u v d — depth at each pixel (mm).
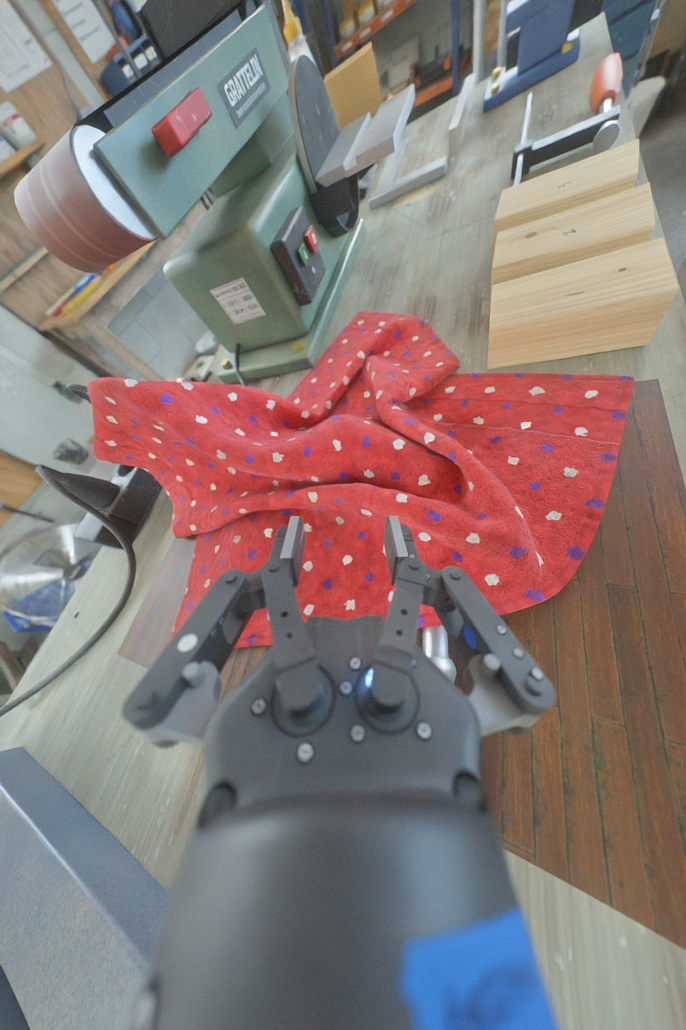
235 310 391
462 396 279
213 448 243
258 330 412
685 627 157
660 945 122
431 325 351
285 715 83
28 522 1639
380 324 385
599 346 243
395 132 332
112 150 225
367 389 336
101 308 1371
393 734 80
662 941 123
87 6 1484
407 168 600
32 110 1392
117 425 288
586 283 233
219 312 400
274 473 252
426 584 130
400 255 454
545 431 232
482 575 193
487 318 320
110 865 200
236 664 247
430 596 132
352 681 91
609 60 403
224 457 245
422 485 220
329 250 442
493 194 429
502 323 248
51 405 1553
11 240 1399
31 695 314
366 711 85
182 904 50
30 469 1591
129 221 243
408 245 459
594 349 246
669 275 208
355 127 404
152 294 1909
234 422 281
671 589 166
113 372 1741
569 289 237
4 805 234
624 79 726
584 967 126
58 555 1433
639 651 159
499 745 163
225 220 347
